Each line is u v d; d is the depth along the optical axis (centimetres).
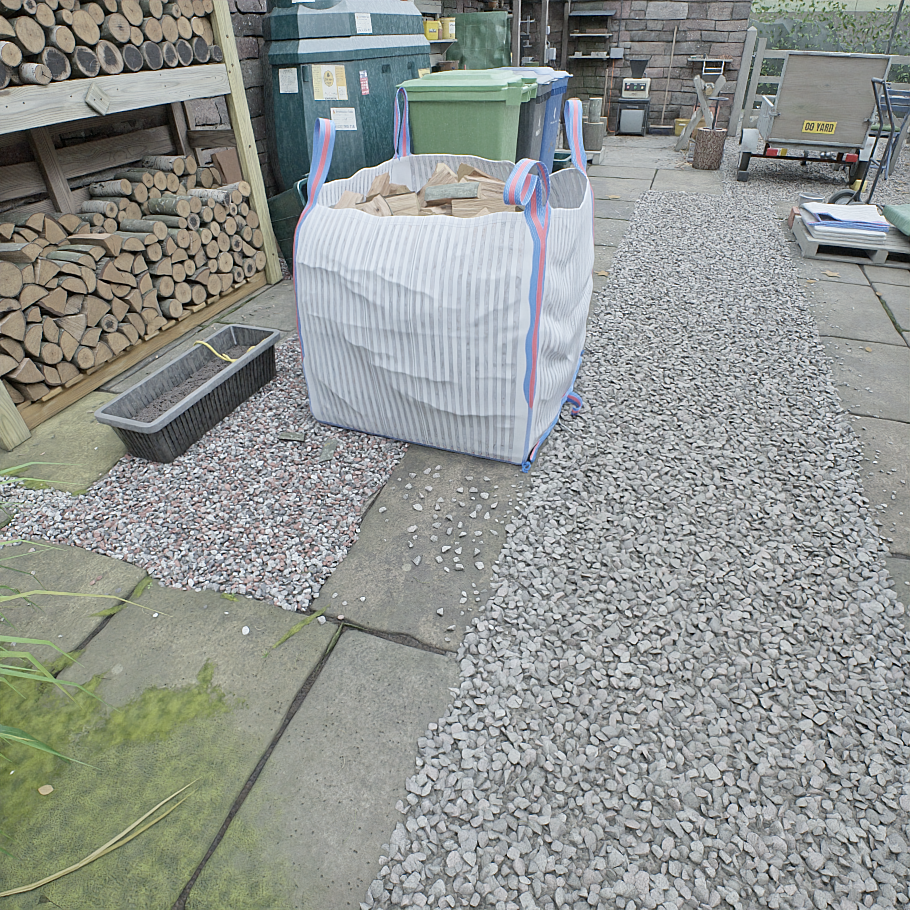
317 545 177.5
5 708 132.6
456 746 126.4
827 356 267.6
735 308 310.9
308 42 329.0
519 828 111.2
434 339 176.6
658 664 139.9
